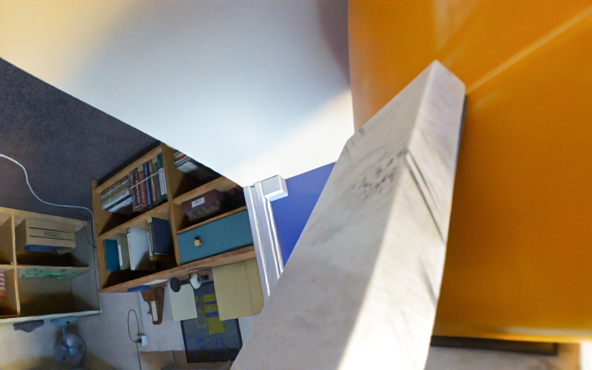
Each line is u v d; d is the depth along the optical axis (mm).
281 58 122
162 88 132
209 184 1141
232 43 111
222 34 106
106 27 95
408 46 52
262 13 99
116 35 99
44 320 2042
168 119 158
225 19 100
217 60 119
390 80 57
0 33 90
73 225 2176
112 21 93
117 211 1704
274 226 274
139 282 1361
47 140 1179
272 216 275
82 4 86
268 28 106
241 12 97
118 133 1247
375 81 63
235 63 123
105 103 135
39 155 1273
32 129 1086
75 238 2366
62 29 93
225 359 1524
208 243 1138
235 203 1390
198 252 1167
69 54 103
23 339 2002
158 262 1787
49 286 2248
